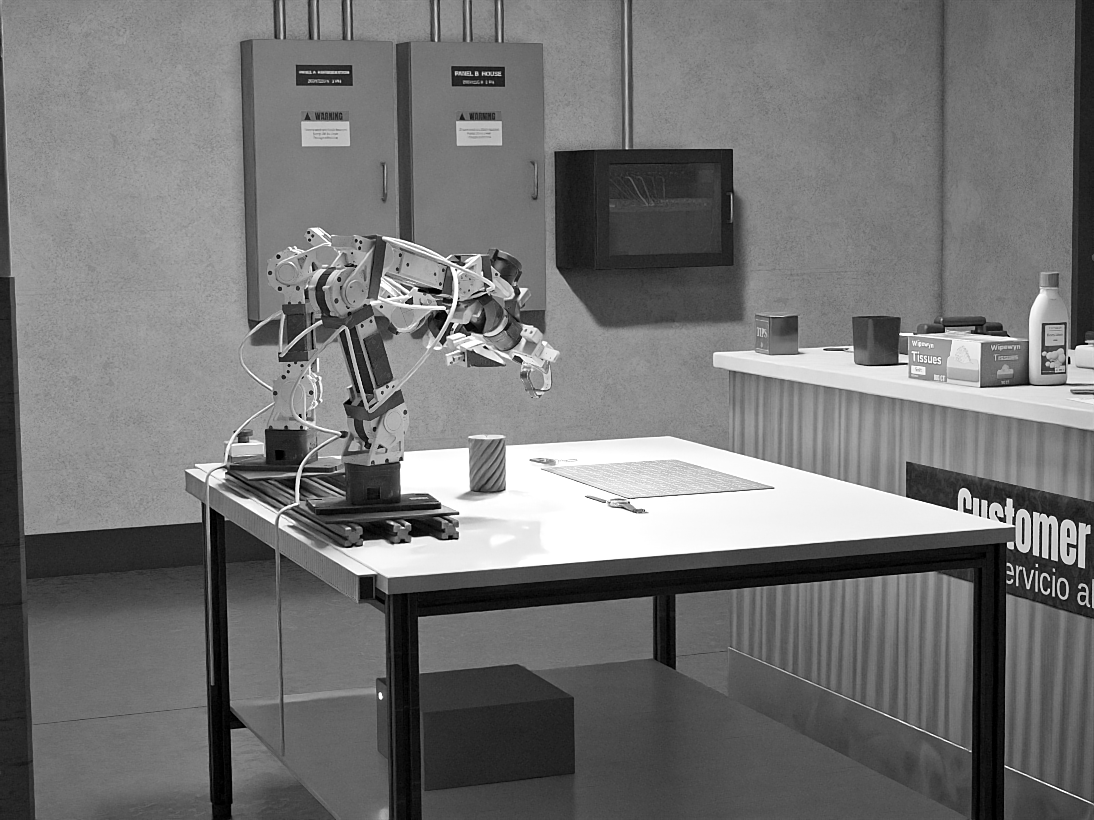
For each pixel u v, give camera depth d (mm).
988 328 4639
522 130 7488
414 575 3120
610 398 7885
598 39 7734
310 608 6572
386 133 7299
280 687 3505
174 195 7197
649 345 7926
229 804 4432
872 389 4165
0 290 2172
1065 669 3675
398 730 3144
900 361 4504
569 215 7608
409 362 7572
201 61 7190
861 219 8222
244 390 7352
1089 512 3588
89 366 7141
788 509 3690
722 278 8016
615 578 3248
